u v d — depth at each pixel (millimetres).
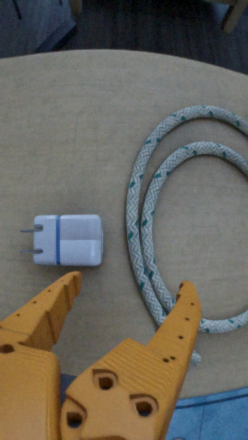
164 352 60
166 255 175
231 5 934
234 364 171
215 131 186
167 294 163
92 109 181
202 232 178
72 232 124
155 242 175
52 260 122
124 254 173
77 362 165
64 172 175
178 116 173
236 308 175
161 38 1018
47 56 183
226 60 1034
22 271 168
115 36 1003
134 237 164
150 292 162
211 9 1063
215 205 180
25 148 175
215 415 164
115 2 1027
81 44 989
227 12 974
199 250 177
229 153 175
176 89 187
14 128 176
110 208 175
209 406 164
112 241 173
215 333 172
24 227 170
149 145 170
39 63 182
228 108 189
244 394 167
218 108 177
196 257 176
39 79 181
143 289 163
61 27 932
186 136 184
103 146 179
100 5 1019
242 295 176
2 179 172
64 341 165
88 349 166
